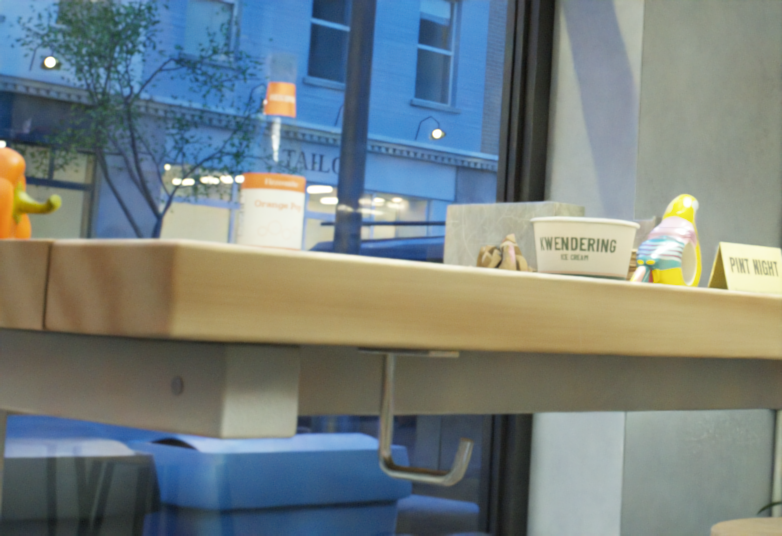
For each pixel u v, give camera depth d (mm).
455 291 828
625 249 1112
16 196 1027
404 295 798
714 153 3140
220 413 772
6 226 1010
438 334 816
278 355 802
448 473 840
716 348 1018
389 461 871
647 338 960
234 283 711
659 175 2989
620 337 938
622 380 1510
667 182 3008
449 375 1321
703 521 3047
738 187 3203
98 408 835
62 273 740
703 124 3114
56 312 738
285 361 805
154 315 690
